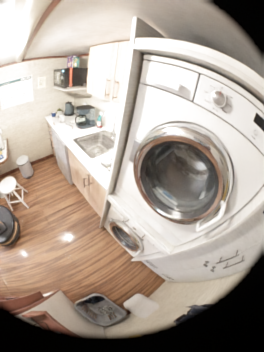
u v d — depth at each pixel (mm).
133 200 698
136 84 414
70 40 610
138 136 508
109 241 1268
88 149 1512
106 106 1454
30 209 1444
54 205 1587
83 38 582
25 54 752
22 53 610
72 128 1558
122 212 755
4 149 1333
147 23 237
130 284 771
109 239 1291
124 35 474
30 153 2017
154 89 363
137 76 391
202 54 150
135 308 400
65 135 1386
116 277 863
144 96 408
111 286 755
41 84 1478
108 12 211
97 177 962
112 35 501
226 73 137
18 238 1037
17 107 1422
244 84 103
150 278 813
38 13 122
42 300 255
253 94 97
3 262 641
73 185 1926
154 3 102
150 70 335
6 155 1237
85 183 1346
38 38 426
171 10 108
